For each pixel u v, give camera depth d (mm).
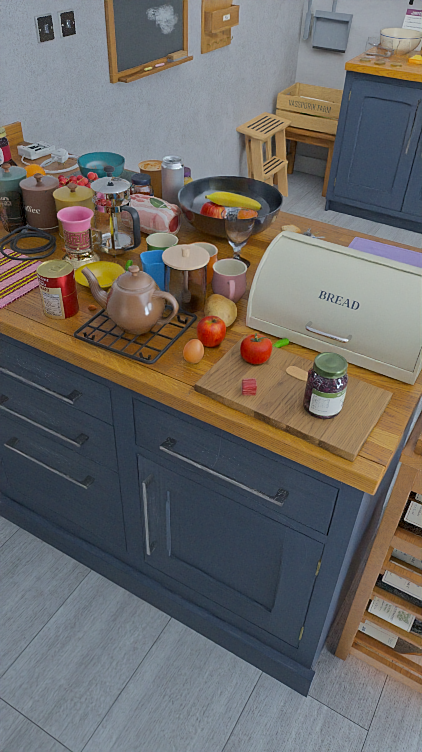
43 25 2152
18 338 1359
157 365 1252
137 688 1625
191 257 1345
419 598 1452
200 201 1796
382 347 1213
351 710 1600
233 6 3086
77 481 1582
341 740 1544
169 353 1284
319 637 1455
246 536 1391
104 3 2377
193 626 1740
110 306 1254
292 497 1211
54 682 1630
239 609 1584
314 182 4373
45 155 2143
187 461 1267
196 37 2996
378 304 1204
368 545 1997
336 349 1268
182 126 3163
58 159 2051
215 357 1279
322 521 1204
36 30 2140
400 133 3484
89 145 2590
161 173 1813
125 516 1623
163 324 1366
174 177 1730
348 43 3888
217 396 1163
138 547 1686
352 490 1109
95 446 1499
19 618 1765
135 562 1749
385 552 1351
